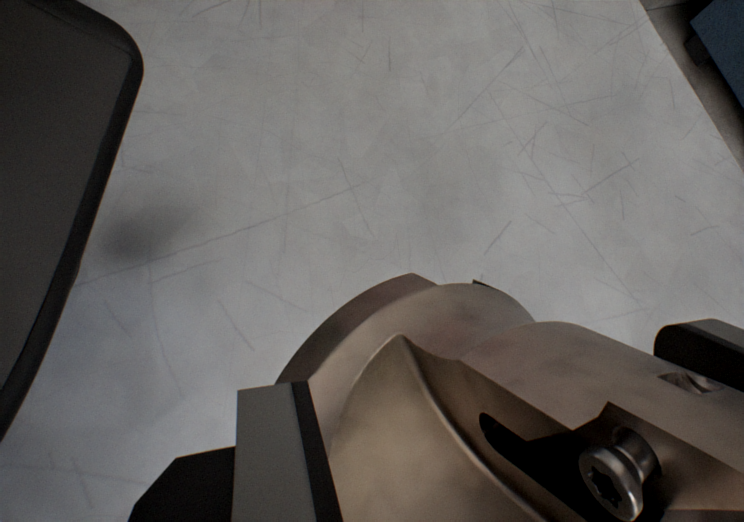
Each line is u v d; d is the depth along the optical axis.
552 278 0.224
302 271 0.198
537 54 0.275
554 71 0.273
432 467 0.060
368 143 0.227
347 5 0.255
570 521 0.050
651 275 0.238
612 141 0.264
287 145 0.217
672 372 0.054
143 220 0.190
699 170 0.272
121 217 0.189
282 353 0.185
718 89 1.607
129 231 0.187
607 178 0.254
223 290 0.188
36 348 0.118
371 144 0.227
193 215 0.196
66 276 0.125
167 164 0.201
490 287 0.084
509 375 0.054
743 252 0.258
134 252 0.185
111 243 0.184
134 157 0.198
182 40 0.224
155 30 0.222
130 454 0.162
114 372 0.169
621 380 0.051
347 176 0.218
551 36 0.283
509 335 0.061
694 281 0.243
